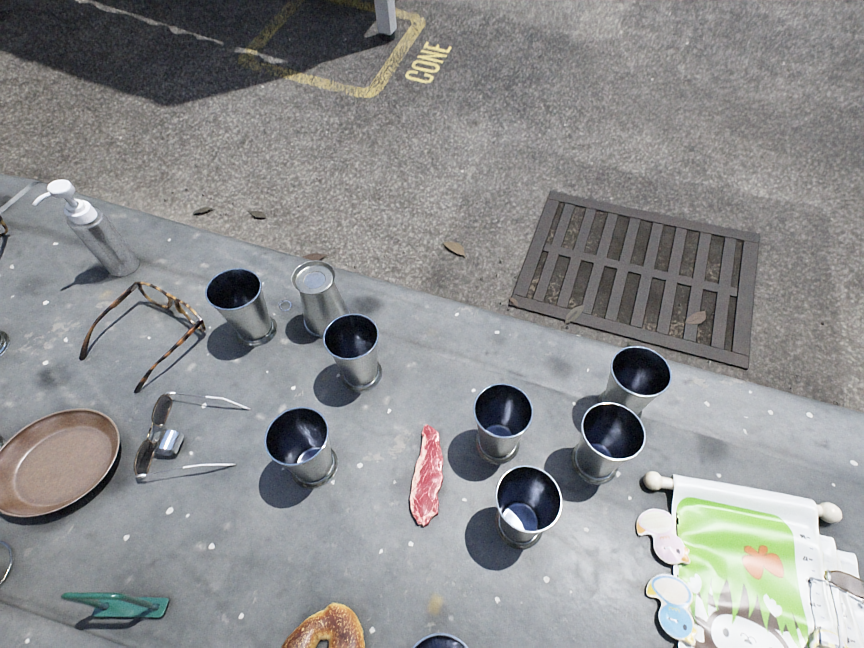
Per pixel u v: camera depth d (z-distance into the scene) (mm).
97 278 997
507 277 1192
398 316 955
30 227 1063
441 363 901
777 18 1706
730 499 765
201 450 822
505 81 1576
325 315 888
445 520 764
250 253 1034
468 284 1182
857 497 788
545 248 1231
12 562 744
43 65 1578
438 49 1656
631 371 826
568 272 1193
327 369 895
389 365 899
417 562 735
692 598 704
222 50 1643
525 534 669
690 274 1192
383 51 1654
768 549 740
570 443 825
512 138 1445
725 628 694
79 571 739
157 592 723
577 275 1192
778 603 708
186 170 1371
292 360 905
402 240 1252
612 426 771
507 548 744
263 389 876
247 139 1438
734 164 1378
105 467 806
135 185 1340
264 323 896
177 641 694
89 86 1537
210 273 1007
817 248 1229
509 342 925
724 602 707
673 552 733
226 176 1362
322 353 912
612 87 1555
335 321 811
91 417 836
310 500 780
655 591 713
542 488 710
